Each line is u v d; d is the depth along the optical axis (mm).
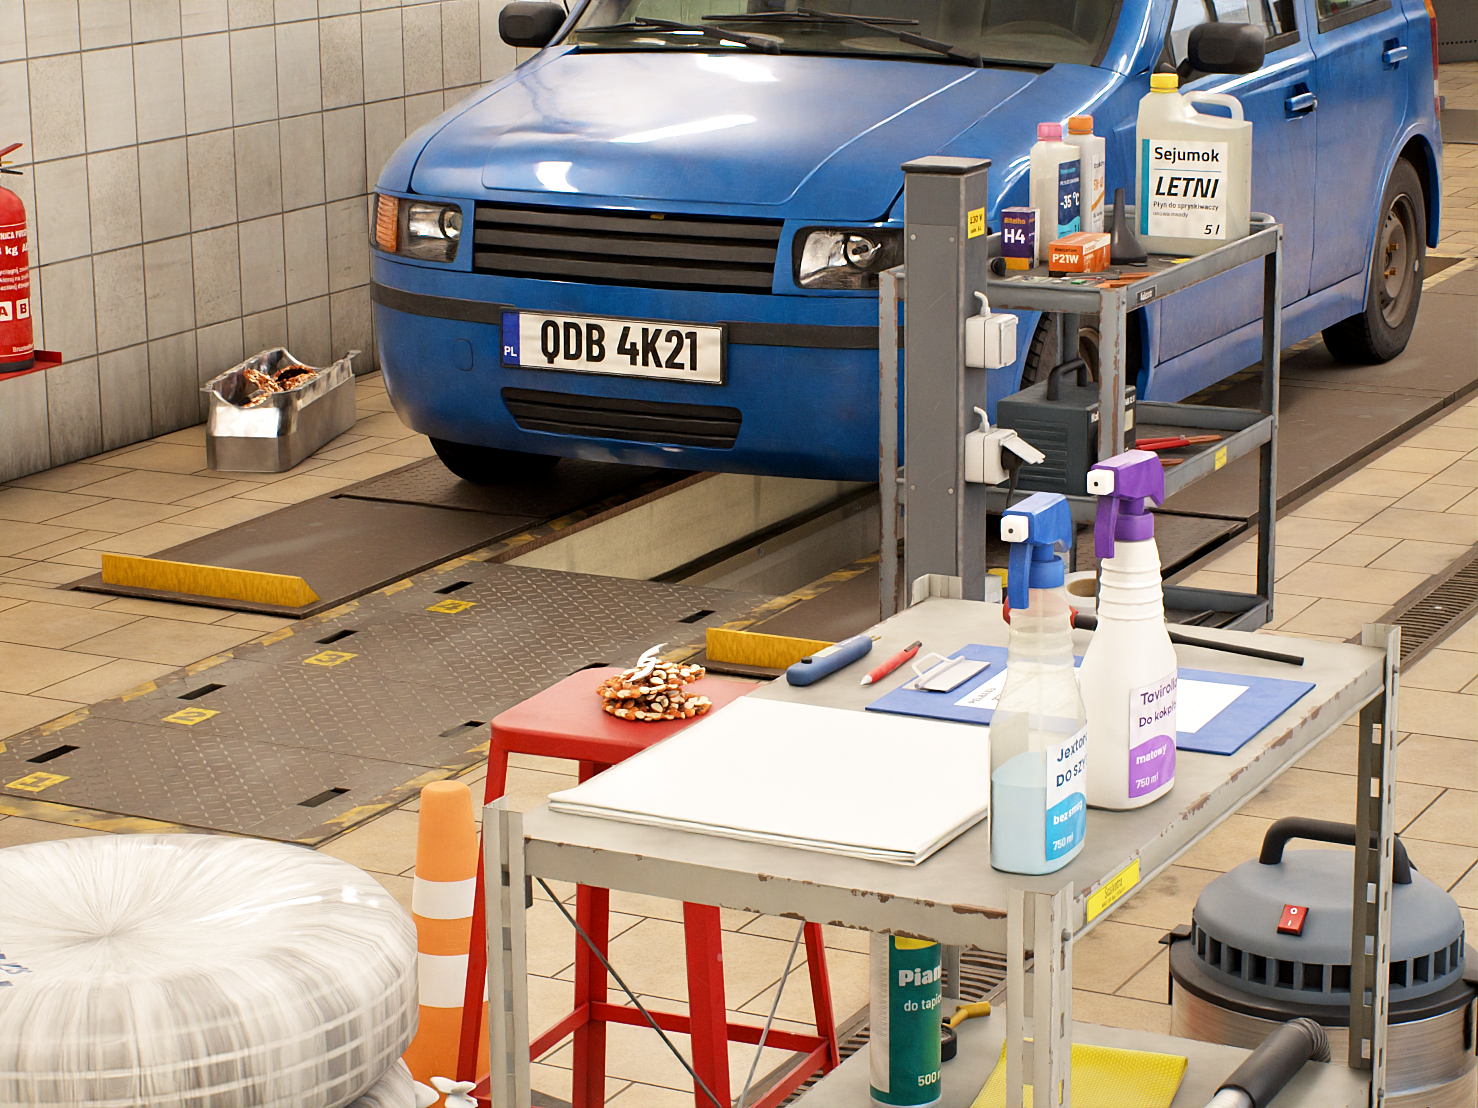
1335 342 9309
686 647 6596
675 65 7695
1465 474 8050
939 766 2707
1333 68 8629
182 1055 3018
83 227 8305
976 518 5364
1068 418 5512
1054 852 2459
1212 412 6185
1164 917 5096
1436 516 7630
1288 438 8424
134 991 3065
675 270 7017
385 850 5441
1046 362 7192
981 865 2486
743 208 6967
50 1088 3003
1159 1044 3216
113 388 8470
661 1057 4582
